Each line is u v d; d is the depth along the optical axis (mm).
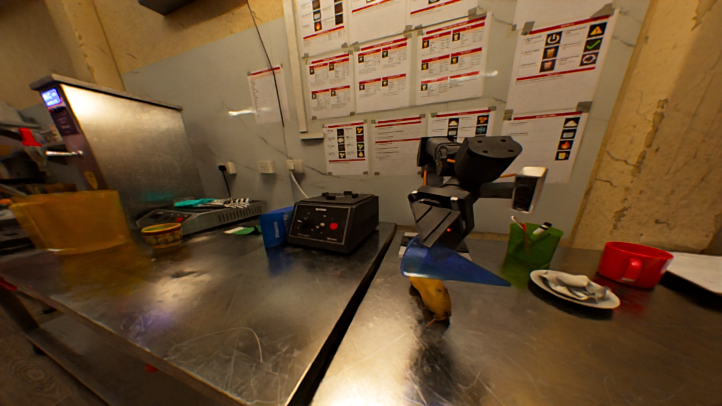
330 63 736
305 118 828
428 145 500
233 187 1131
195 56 936
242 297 358
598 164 574
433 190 252
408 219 825
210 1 827
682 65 399
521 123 600
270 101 873
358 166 826
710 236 461
